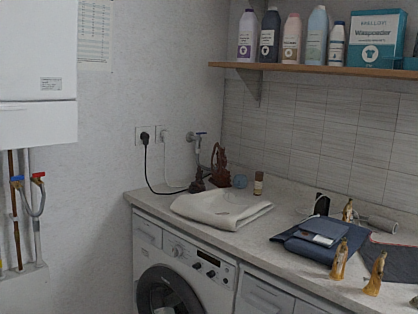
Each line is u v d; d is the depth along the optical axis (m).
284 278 0.939
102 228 1.435
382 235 1.178
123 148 1.438
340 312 0.863
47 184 1.221
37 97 0.864
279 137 1.618
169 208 1.333
